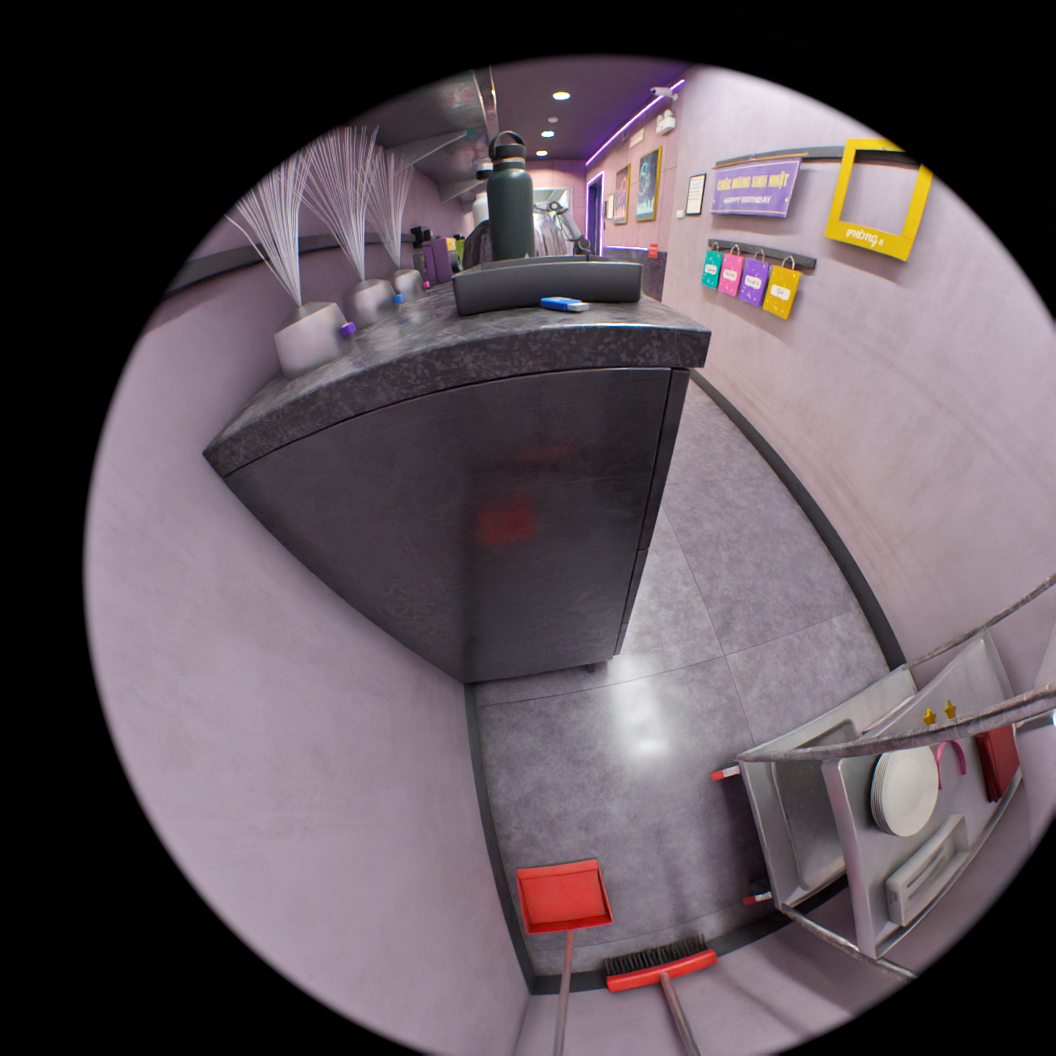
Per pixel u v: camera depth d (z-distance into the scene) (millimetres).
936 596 692
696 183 1013
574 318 181
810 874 455
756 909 500
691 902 538
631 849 641
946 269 279
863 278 578
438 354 161
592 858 624
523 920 500
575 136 1467
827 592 1103
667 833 666
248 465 157
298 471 186
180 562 105
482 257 370
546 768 767
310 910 98
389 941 152
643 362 201
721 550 1197
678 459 1500
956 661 424
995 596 462
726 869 591
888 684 738
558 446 254
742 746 801
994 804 221
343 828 208
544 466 268
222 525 154
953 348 407
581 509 327
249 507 186
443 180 508
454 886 353
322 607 304
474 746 735
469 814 550
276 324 176
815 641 987
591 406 227
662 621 1028
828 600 1082
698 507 1319
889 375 683
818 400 1063
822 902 424
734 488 1404
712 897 542
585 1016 229
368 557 302
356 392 159
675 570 1139
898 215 290
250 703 157
